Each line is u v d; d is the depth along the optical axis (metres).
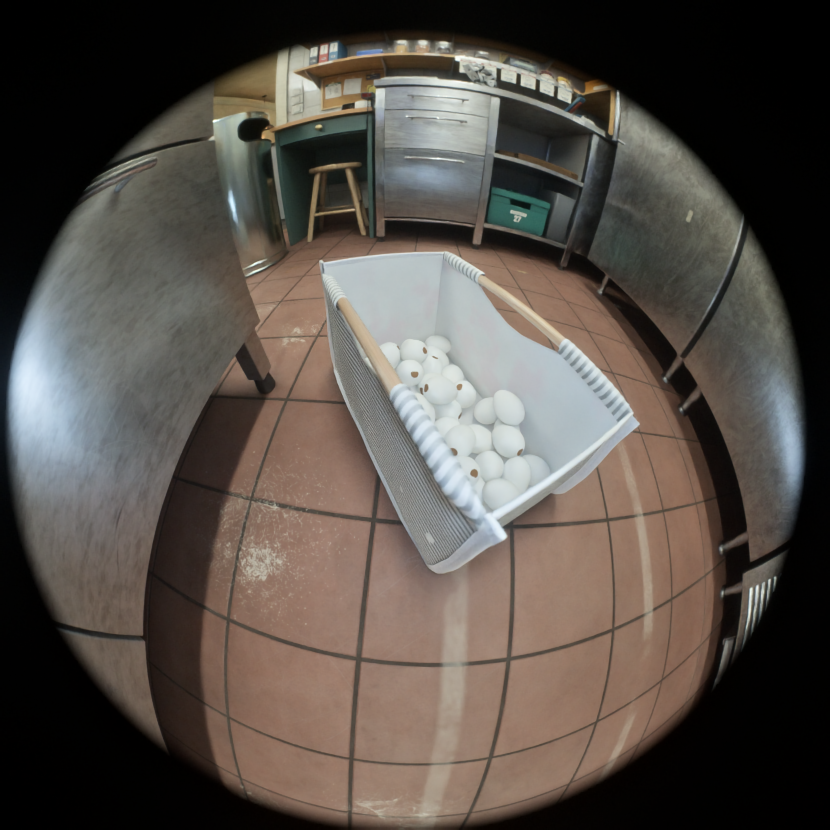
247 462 0.376
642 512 0.329
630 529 0.314
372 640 0.246
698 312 0.298
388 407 0.234
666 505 0.330
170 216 0.106
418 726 0.168
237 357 0.372
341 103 0.511
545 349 0.268
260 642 0.224
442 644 0.244
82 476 0.076
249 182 0.511
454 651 0.238
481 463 0.336
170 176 0.069
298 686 0.194
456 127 0.467
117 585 0.088
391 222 1.311
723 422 0.260
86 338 0.069
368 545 0.319
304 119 0.418
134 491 0.140
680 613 0.189
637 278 0.528
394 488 0.330
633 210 0.398
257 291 0.733
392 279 0.372
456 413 0.387
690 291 0.304
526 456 0.347
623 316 0.790
